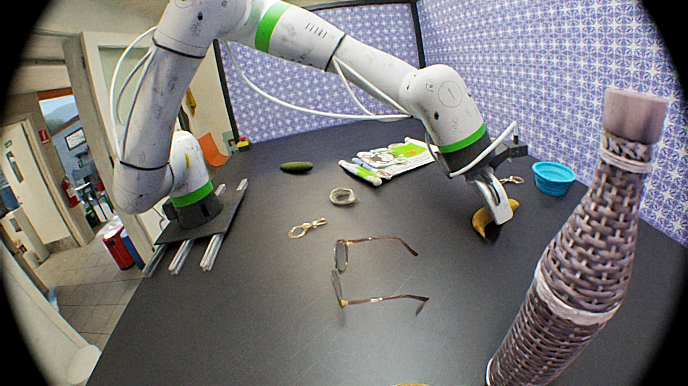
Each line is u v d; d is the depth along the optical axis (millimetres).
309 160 1032
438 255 442
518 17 589
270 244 558
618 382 137
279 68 1353
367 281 419
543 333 133
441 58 1210
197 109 2961
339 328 341
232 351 313
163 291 439
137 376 250
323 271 458
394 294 383
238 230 631
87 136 1170
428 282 391
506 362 183
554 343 125
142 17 1618
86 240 2442
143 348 302
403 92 453
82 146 5341
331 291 411
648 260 250
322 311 374
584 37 386
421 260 440
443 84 355
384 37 1347
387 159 879
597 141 453
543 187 535
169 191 520
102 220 3206
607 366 160
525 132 761
